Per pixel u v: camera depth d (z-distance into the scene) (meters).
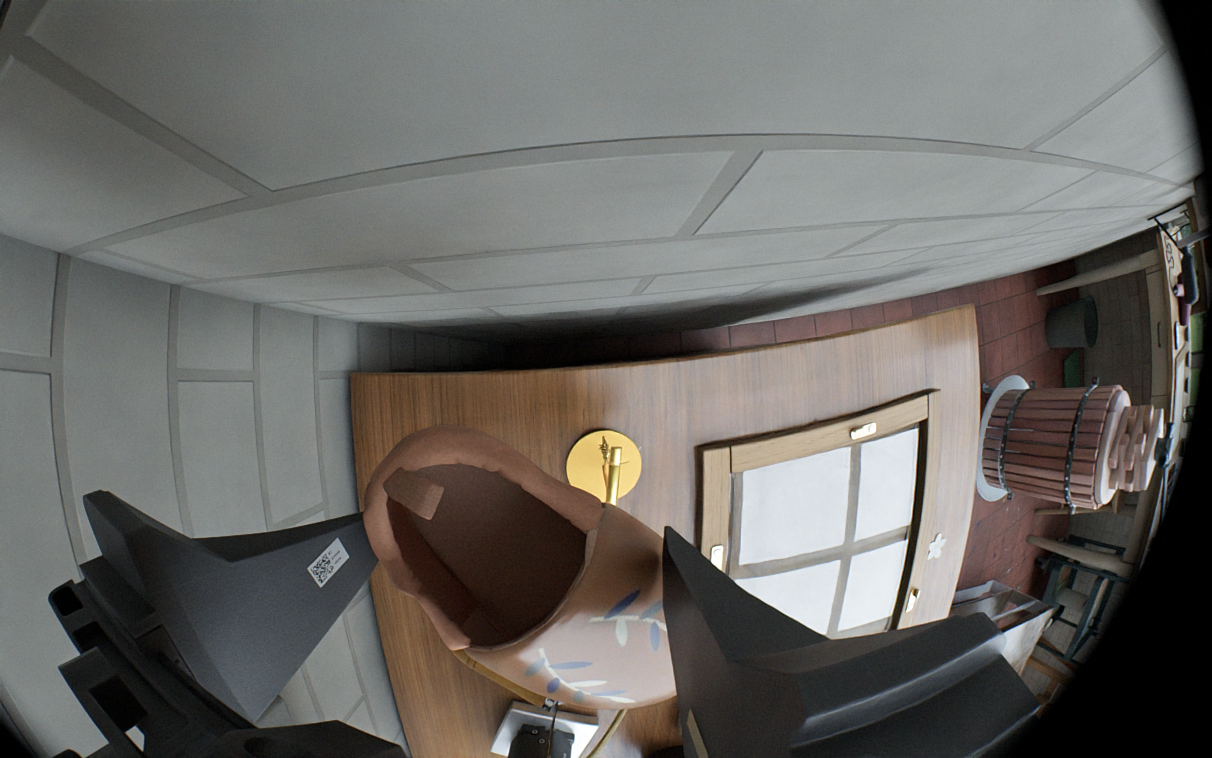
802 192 0.104
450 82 0.057
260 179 0.080
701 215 0.123
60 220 0.078
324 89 0.055
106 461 0.114
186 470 0.165
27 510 0.061
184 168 0.069
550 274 0.201
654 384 0.315
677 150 0.081
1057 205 0.100
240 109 0.055
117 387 0.132
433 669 0.276
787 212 0.122
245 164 0.073
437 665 0.277
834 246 0.176
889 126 0.064
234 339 0.227
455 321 0.410
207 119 0.055
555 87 0.060
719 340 1.106
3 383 0.068
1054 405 0.431
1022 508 0.645
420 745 0.247
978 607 0.496
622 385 0.319
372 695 0.250
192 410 0.181
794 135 0.072
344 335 0.370
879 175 0.089
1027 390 0.590
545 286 0.234
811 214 0.124
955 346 0.265
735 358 0.309
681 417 0.306
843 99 0.058
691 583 0.059
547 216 0.119
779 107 0.063
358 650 0.262
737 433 0.295
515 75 0.057
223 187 0.081
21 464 0.067
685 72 0.056
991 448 0.667
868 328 0.292
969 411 0.245
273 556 0.067
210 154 0.066
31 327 0.088
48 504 0.074
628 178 0.095
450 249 0.148
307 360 0.307
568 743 0.213
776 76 0.054
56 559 0.065
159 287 0.170
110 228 0.093
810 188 0.101
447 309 0.314
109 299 0.135
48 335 0.097
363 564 0.091
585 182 0.096
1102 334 0.548
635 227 0.133
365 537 0.094
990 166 0.073
